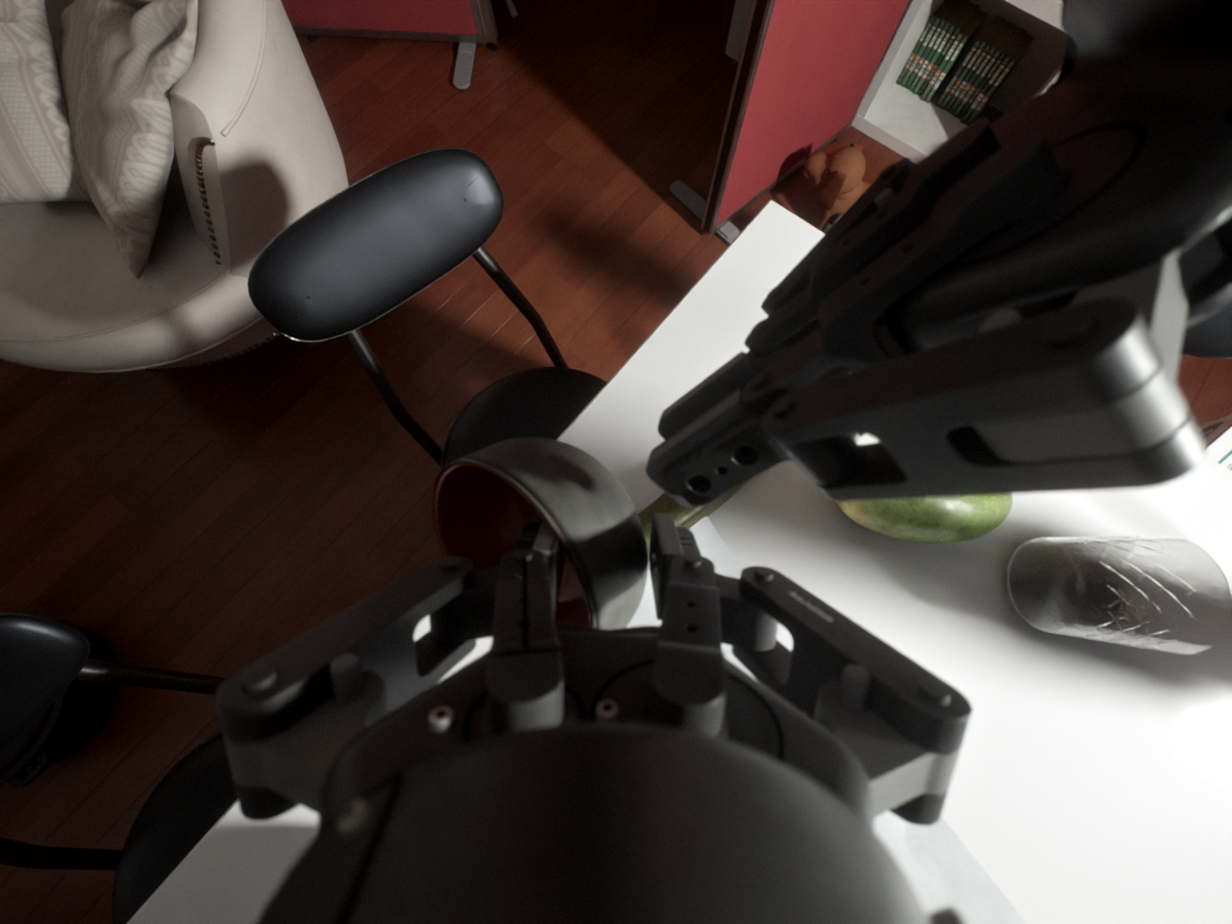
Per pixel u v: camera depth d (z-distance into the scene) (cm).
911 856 34.3
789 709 8.6
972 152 10.3
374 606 10.9
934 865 34.2
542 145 139.3
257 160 73.8
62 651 42.7
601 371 120.7
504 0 154.4
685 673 8.1
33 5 73.1
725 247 131.7
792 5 84.4
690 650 8.7
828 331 10.4
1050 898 33.9
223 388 116.7
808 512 40.8
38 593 103.1
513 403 69.7
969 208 8.7
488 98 143.4
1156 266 6.8
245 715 8.0
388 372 119.0
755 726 8.2
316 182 87.3
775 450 12.4
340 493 110.7
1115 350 5.6
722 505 40.8
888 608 38.9
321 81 143.3
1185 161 6.7
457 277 126.8
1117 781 36.0
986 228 8.8
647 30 150.7
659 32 152.6
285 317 50.6
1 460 110.5
